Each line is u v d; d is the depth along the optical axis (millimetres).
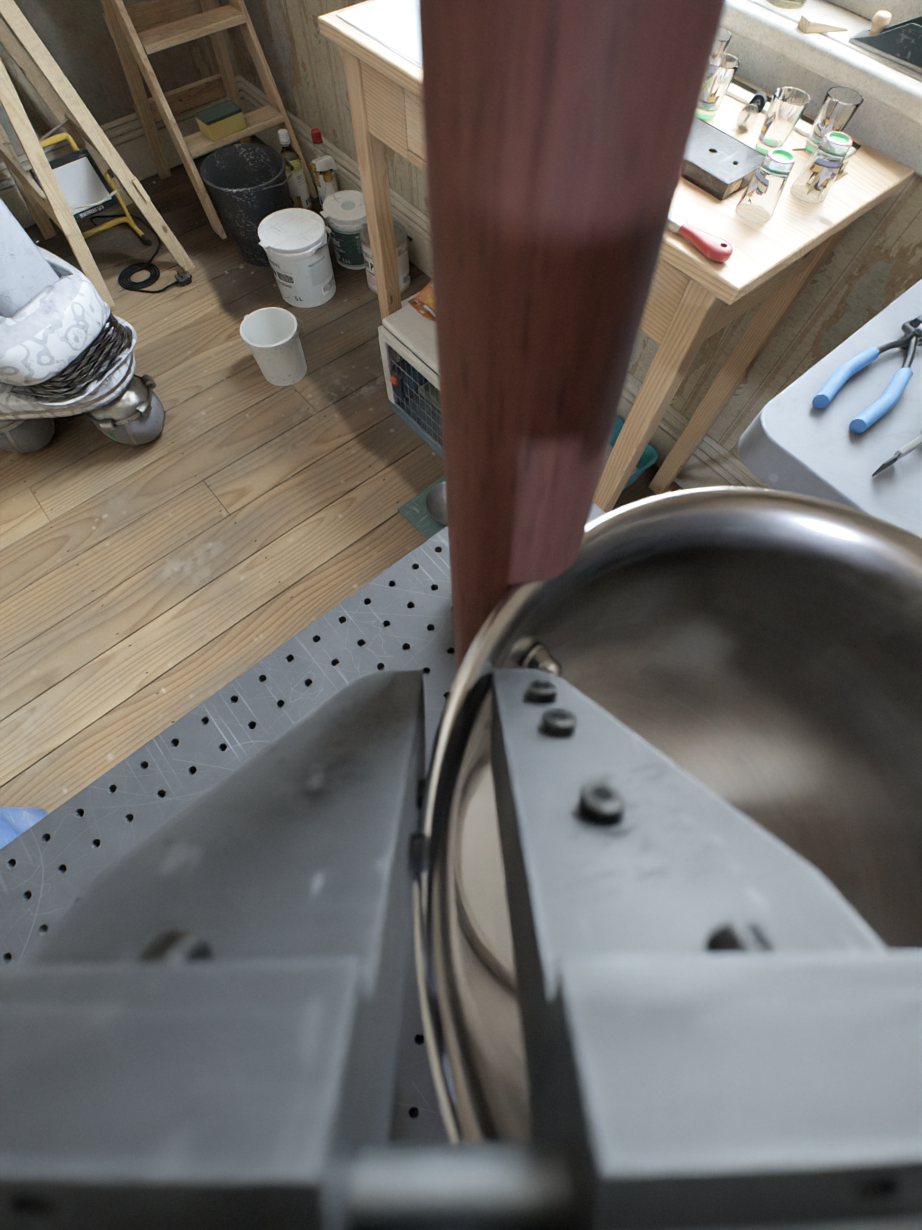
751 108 662
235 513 1330
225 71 1717
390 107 824
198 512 1329
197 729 347
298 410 1465
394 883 57
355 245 1626
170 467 1381
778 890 51
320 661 367
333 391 1496
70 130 1574
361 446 1421
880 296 801
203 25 1418
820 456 470
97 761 1088
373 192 994
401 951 63
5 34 1346
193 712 351
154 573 1259
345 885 51
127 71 1546
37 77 1444
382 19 779
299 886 51
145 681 1157
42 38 1468
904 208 714
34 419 1290
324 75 1490
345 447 1419
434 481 1382
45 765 1082
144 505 1333
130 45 1390
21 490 1344
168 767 337
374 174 968
